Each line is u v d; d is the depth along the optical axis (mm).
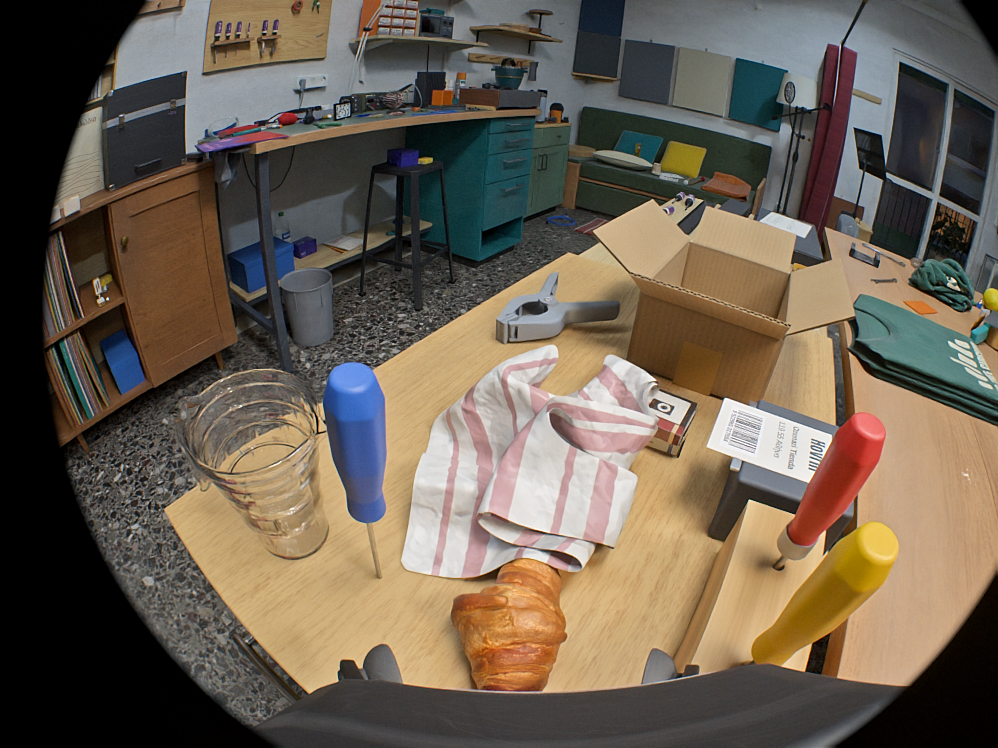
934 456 412
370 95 2018
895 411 498
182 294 1280
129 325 1134
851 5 2803
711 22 3579
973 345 629
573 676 240
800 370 612
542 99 3185
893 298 891
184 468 1096
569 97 4242
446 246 2380
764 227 722
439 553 318
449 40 2296
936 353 584
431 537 326
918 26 2498
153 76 1097
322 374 1683
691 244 733
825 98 2976
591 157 4078
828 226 3694
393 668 141
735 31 3509
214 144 1177
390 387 495
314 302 1749
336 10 1809
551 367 456
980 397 485
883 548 124
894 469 399
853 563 127
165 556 791
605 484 330
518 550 300
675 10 3686
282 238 1987
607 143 4435
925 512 334
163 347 1238
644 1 3781
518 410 391
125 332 1323
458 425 419
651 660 158
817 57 3224
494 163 2442
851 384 558
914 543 301
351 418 198
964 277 885
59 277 752
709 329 512
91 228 1046
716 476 424
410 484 381
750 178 3890
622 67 4132
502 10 2929
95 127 843
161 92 975
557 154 3570
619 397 451
